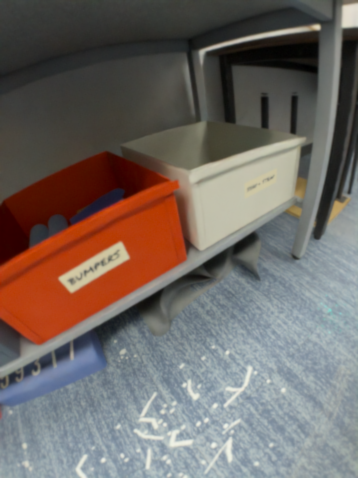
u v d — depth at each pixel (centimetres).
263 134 55.4
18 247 47.6
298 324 53.4
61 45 33.2
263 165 42.9
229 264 67.2
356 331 46.6
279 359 47.4
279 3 25.9
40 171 61.3
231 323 58.3
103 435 38.5
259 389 42.9
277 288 64.1
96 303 36.8
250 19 35.7
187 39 54.8
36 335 31.8
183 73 68.6
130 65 57.5
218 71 74.9
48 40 27.8
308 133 135.3
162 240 38.3
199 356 52.5
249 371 46.9
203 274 65.7
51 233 52.1
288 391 40.8
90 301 35.8
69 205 62.9
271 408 38.8
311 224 59.7
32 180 61.1
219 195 40.6
